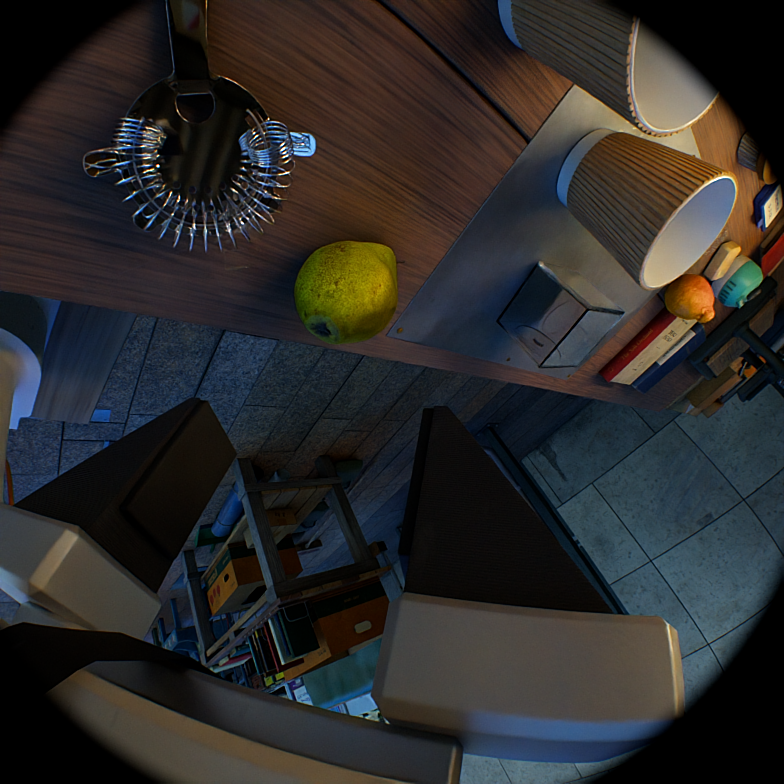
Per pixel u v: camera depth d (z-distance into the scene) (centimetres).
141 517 6.4
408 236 30.3
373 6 17.8
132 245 22.0
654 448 333.2
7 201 17.0
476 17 20.0
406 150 24.9
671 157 24.2
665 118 18.1
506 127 26.4
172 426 7.5
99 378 47.3
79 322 40.8
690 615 292.5
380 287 24.6
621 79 14.7
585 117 28.1
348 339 25.3
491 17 20.2
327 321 24.2
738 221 52.6
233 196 22.6
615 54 14.1
